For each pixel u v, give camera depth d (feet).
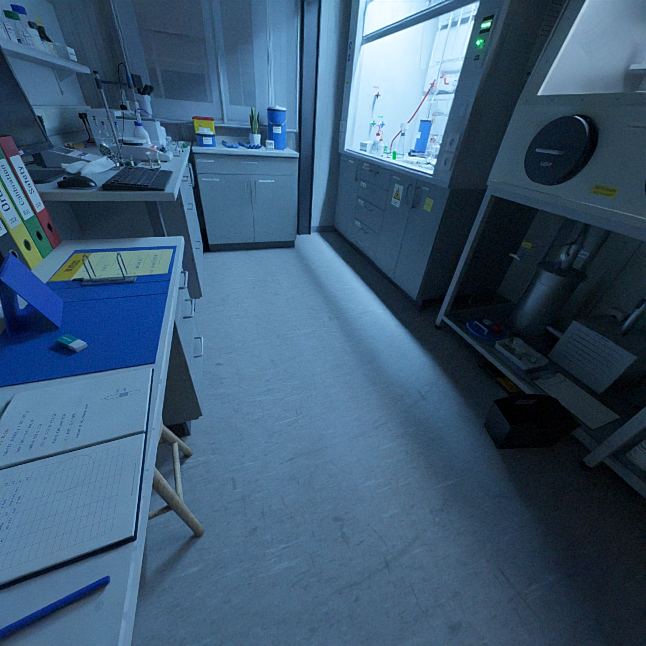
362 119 9.180
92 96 7.457
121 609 0.969
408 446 4.191
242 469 3.742
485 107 4.802
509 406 4.315
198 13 7.031
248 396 4.705
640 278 5.131
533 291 5.625
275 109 8.125
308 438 4.174
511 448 4.279
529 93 4.062
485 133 5.071
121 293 2.527
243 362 5.331
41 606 0.960
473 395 5.097
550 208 4.051
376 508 3.485
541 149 3.746
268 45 7.728
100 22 6.797
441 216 5.831
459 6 4.977
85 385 1.670
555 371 5.103
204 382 4.874
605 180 3.392
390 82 8.830
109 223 5.008
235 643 2.518
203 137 7.558
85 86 7.316
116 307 2.352
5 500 1.180
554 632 2.726
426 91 9.287
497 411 4.147
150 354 1.944
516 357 5.251
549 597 2.931
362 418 4.525
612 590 3.016
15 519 1.130
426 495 3.652
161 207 5.119
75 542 1.086
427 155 9.630
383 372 5.396
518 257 5.753
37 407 1.530
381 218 7.989
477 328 5.942
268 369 5.234
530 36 4.387
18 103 3.410
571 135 3.511
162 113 7.885
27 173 2.884
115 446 1.397
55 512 1.159
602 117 3.342
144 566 2.889
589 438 4.038
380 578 2.952
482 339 5.741
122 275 2.741
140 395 1.642
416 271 6.835
